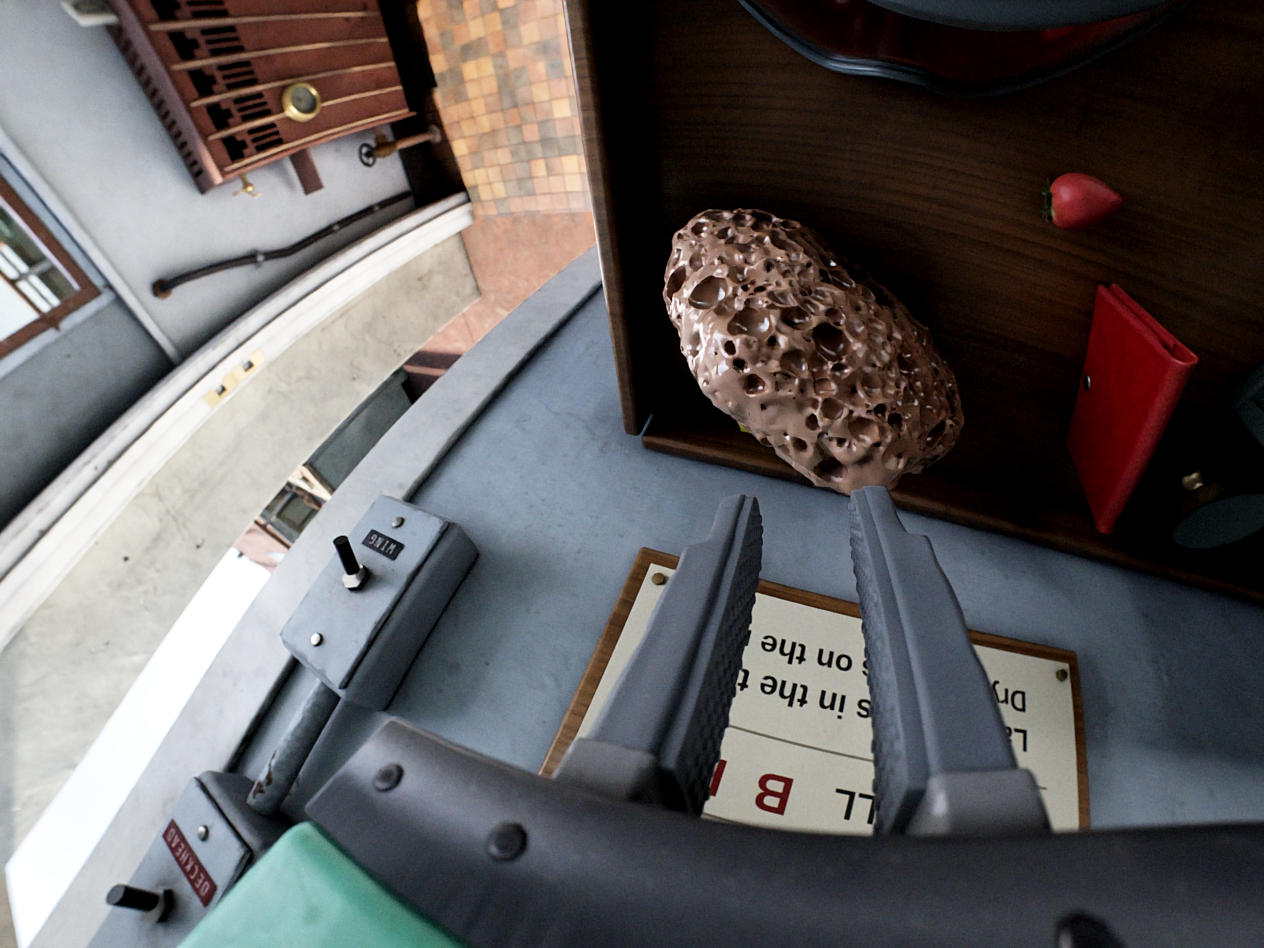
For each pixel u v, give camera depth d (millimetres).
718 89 131
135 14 256
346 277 862
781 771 147
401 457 299
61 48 237
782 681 173
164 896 82
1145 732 118
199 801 113
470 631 213
